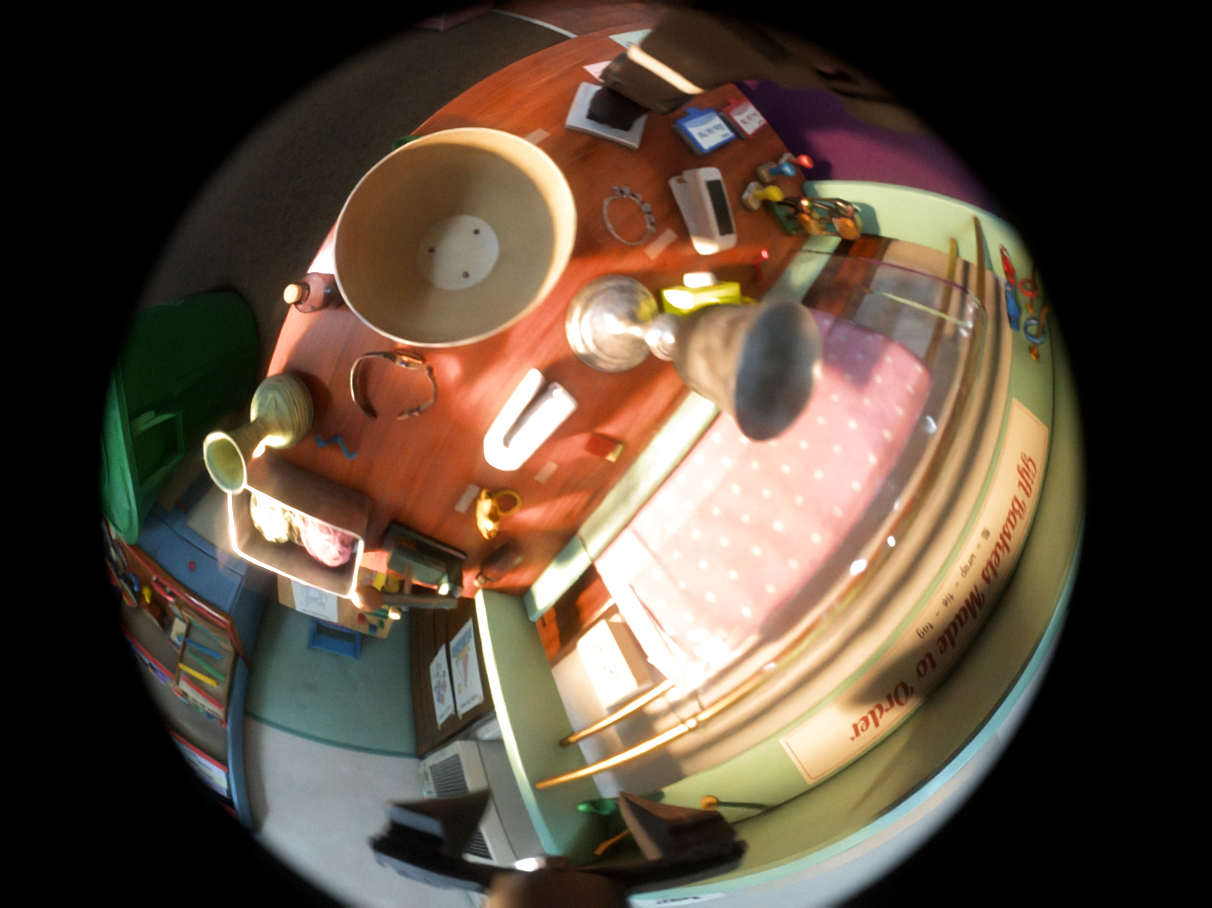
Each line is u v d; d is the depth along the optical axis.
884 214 0.180
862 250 0.304
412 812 0.058
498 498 0.417
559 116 0.163
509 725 0.304
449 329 0.220
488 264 0.252
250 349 0.556
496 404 0.346
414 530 0.392
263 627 0.692
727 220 0.254
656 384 0.410
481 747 0.525
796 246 0.344
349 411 0.276
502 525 0.445
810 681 0.241
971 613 0.085
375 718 0.826
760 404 0.198
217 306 0.312
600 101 0.135
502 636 0.435
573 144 0.194
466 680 0.717
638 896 0.063
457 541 0.430
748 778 0.165
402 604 0.305
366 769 0.583
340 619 0.868
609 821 0.217
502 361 0.321
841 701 0.150
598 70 0.114
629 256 0.298
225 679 0.280
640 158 0.221
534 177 0.160
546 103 0.146
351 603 0.852
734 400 0.210
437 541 0.411
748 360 0.213
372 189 0.109
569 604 0.556
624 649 0.388
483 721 0.612
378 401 0.286
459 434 0.348
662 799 0.203
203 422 0.377
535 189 0.174
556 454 0.414
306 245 0.529
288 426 0.202
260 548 0.236
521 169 0.154
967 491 0.159
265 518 0.223
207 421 0.401
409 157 0.104
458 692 0.726
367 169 0.462
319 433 0.269
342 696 0.792
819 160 0.216
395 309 0.199
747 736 0.256
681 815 0.077
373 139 0.372
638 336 0.295
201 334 0.261
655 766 0.311
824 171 0.234
